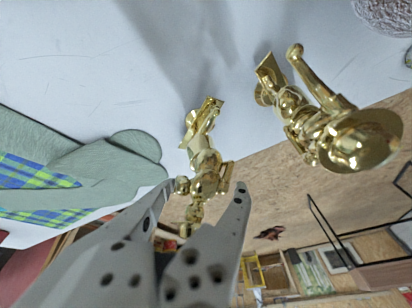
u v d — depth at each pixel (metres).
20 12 0.105
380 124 0.058
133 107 0.162
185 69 0.142
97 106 0.158
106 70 0.135
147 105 0.162
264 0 0.114
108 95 0.151
